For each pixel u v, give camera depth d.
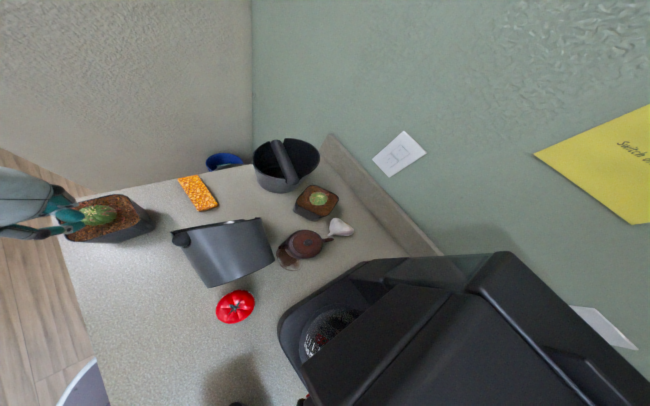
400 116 0.390
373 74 0.392
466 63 0.276
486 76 0.266
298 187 0.551
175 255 0.377
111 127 0.757
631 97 0.193
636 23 0.175
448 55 0.287
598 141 0.220
